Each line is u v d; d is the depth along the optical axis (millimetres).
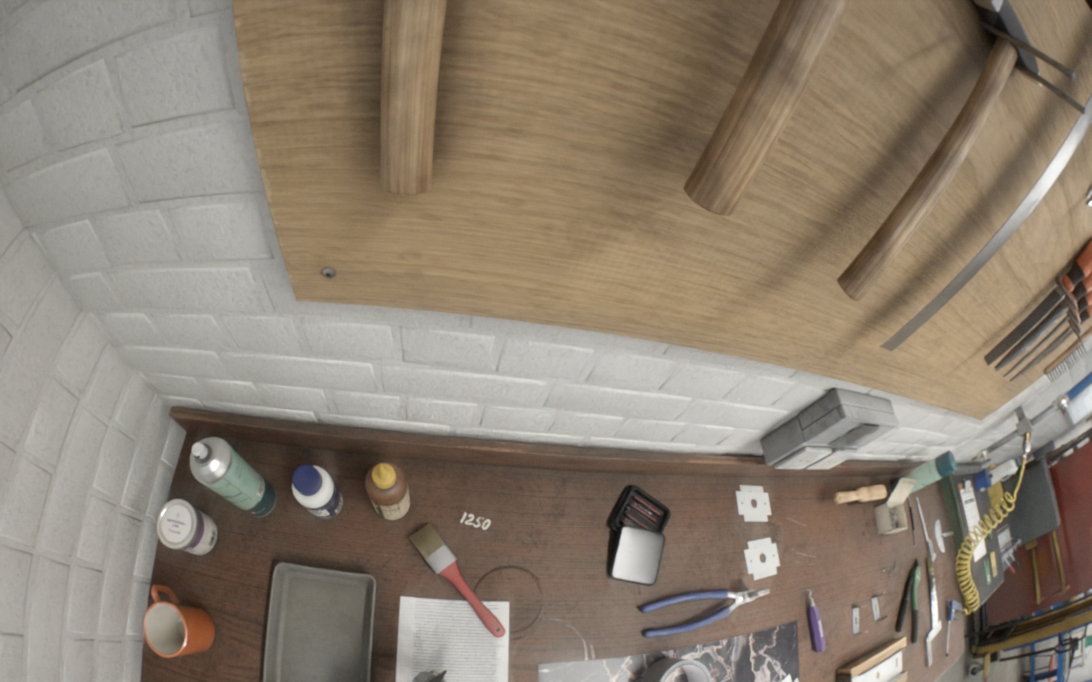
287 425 590
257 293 362
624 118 193
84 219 239
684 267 294
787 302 313
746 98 136
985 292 225
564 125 201
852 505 766
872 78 119
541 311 352
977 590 625
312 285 322
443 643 535
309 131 199
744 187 177
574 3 135
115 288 330
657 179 228
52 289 286
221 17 133
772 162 198
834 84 135
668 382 490
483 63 169
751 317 338
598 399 533
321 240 280
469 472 676
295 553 562
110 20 98
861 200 201
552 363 464
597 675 536
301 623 511
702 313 340
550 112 194
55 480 315
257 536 562
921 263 230
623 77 170
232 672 448
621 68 165
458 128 205
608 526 665
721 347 383
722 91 165
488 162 227
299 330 418
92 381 390
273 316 395
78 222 239
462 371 488
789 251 261
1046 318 191
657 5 128
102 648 349
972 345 308
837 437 514
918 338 323
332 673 484
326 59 159
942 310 272
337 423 619
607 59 161
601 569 626
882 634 596
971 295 238
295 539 573
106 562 405
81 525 360
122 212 246
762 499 735
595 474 709
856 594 647
